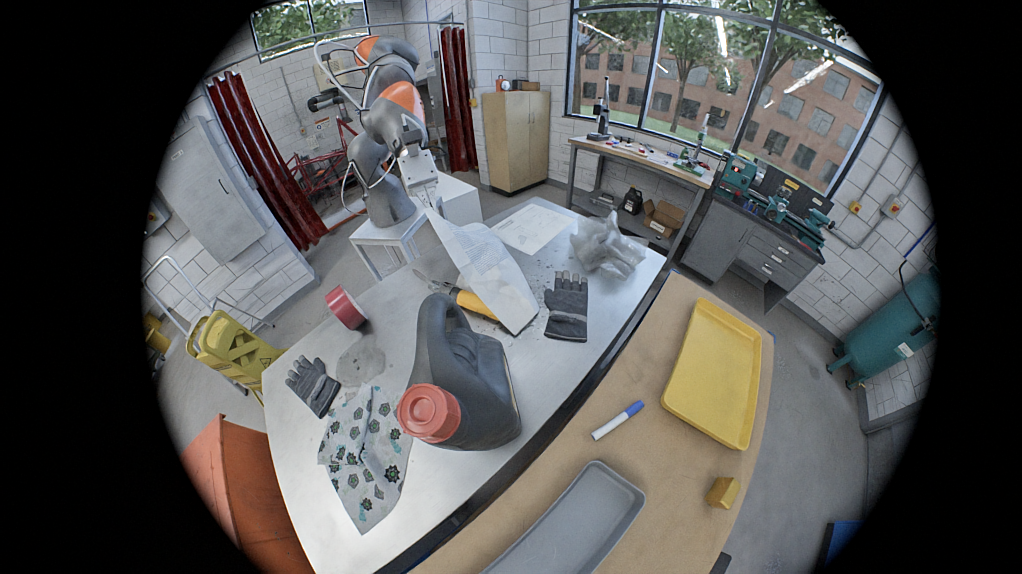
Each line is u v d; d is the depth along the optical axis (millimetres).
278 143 2195
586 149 1719
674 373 404
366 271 1817
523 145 2356
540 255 665
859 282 872
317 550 129
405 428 125
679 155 1709
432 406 142
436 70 2484
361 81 2771
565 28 1457
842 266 980
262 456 247
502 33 1536
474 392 192
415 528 214
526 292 521
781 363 1199
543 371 428
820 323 1317
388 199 838
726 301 1648
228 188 612
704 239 1561
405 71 375
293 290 1454
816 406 897
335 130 3017
